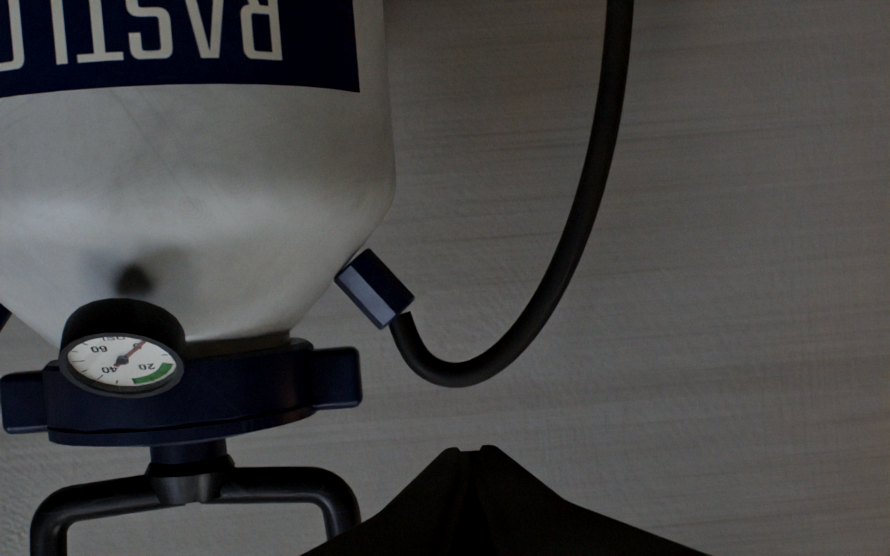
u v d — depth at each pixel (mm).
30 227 382
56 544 469
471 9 672
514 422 682
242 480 469
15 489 679
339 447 679
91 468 678
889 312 684
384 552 73
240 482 469
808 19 676
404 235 675
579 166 677
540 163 677
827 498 688
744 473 686
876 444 688
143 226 381
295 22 397
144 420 418
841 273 683
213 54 379
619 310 680
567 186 677
